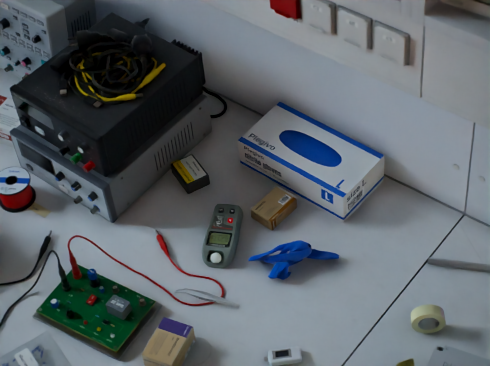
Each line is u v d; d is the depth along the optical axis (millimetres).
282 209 2020
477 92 1523
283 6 1649
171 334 1839
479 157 1892
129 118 1965
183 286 1953
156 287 1955
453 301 1893
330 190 1985
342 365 1828
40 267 2002
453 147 1917
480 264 1925
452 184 1984
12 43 2243
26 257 2020
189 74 2048
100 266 1994
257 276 1956
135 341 1884
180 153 2131
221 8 1764
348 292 1920
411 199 2048
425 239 1985
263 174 2099
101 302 1916
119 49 2062
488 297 1894
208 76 2247
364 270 1949
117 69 2032
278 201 2033
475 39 1410
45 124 2013
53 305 1909
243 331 1882
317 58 1992
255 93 2183
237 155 2150
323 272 1952
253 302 1920
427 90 1583
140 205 2083
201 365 1843
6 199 2078
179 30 2206
